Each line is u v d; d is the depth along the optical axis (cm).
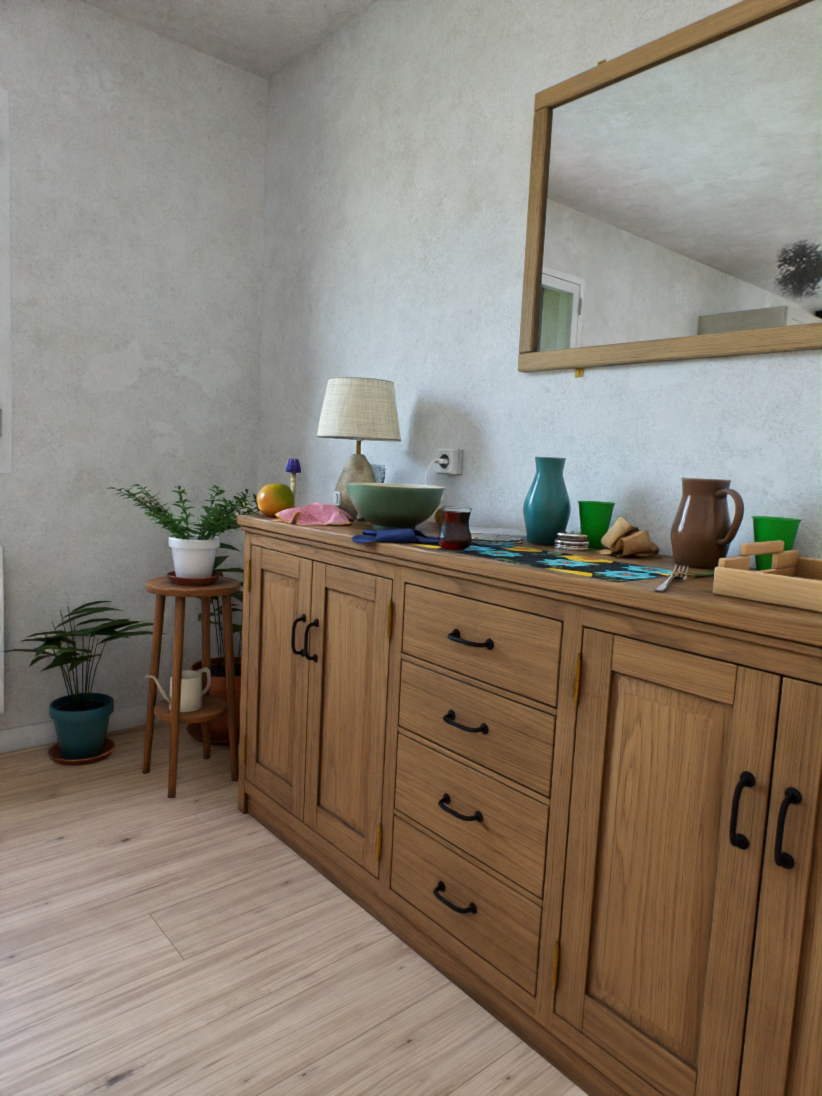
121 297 258.6
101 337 255.8
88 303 251.8
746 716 100.4
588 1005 122.3
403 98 223.9
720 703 104.0
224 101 274.5
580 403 177.7
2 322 235.8
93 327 253.8
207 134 271.8
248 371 293.2
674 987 110.3
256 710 207.3
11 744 250.7
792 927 96.6
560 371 182.0
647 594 109.8
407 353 226.2
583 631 121.1
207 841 199.4
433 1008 142.5
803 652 93.8
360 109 240.5
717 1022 105.0
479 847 140.8
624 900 116.5
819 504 137.3
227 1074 125.1
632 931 115.6
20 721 252.9
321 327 261.8
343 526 188.9
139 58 253.6
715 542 137.2
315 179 261.7
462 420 208.8
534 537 168.3
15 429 241.7
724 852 103.4
